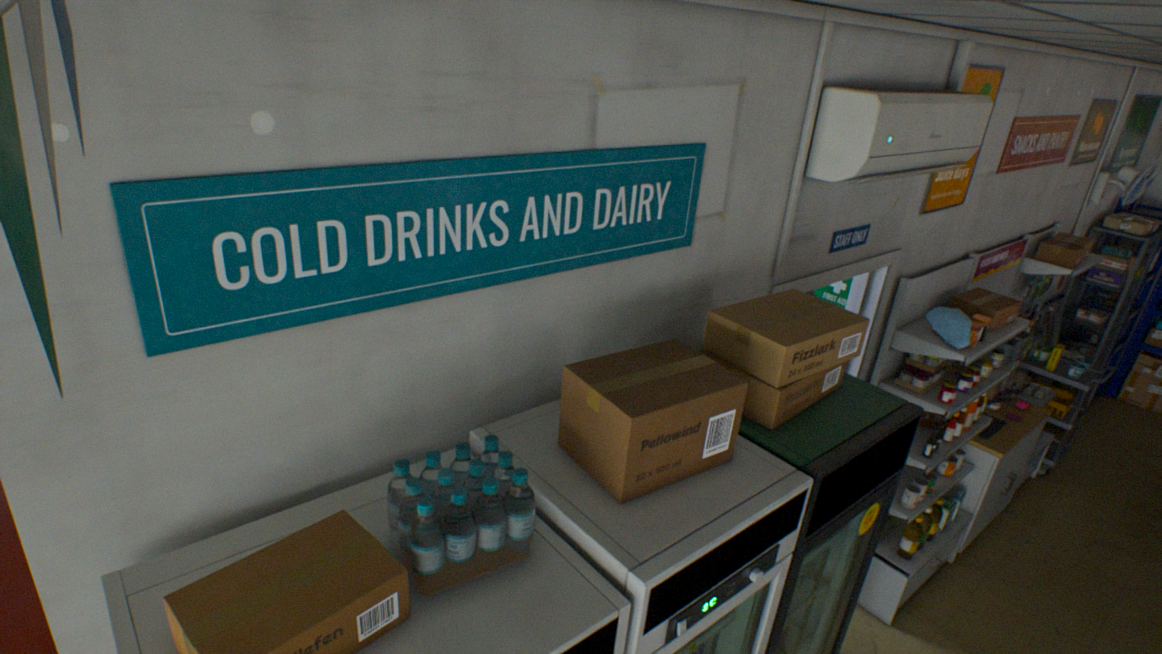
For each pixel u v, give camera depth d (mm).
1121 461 5442
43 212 1024
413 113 1355
